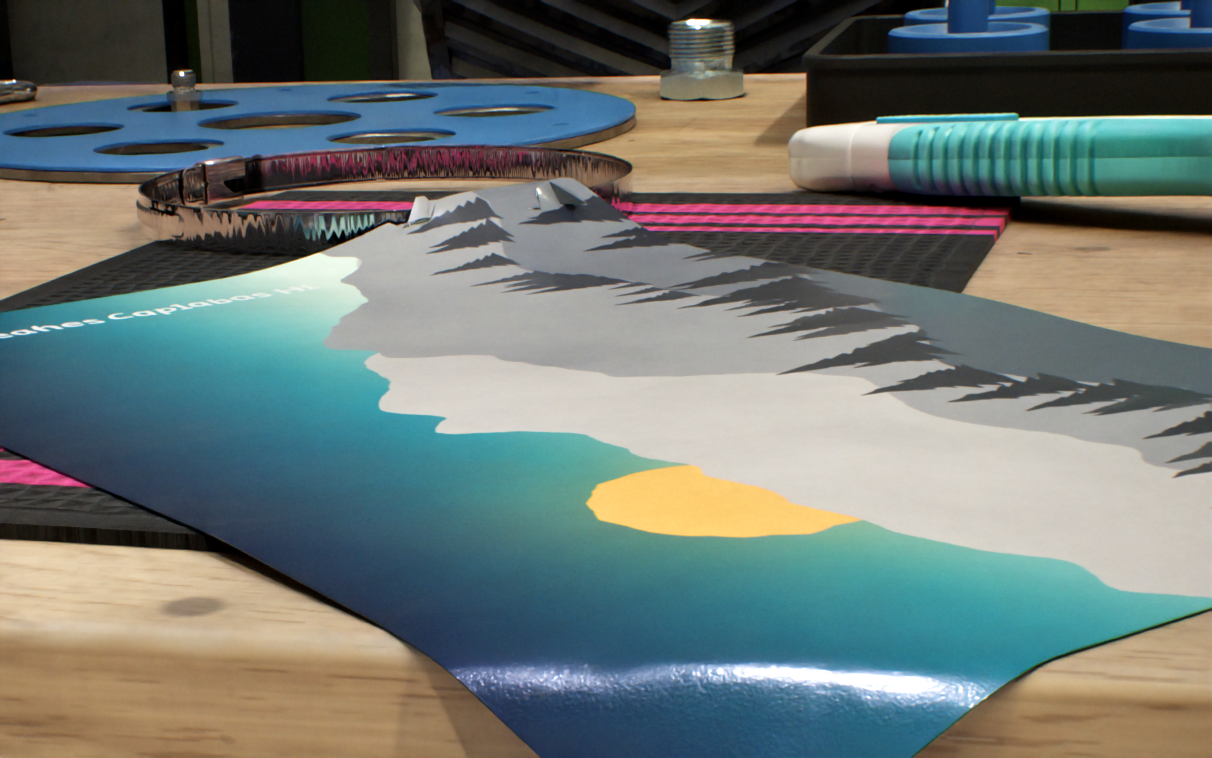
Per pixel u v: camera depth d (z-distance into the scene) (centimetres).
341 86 97.7
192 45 145.0
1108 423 39.6
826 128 65.0
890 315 47.8
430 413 41.2
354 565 32.9
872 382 42.1
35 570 34.2
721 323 47.8
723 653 29.4
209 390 43.8
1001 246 57.1
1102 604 30.5
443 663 29.9
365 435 39.9
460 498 35.8
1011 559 32.4
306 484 36.9
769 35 122.3
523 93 91.8
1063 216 61.0
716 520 34.0
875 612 30.3
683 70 92.0
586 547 33.0
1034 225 59.8
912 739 27.9
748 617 30.2
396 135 81.7
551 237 56.9
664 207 63.7
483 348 46.4
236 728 31.3
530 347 46.3
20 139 83.6
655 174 72.0
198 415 41.8
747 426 39.4
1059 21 88.7
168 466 38.4
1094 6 343.9
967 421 39.6
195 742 31.6
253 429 40.6
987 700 28.6
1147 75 72.6
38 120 89.7
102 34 436.9
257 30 136.6
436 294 52.3
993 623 29.8
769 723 28.4
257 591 32.7
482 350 46.2
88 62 439.1
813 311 48.6
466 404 41.8
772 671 29.0
